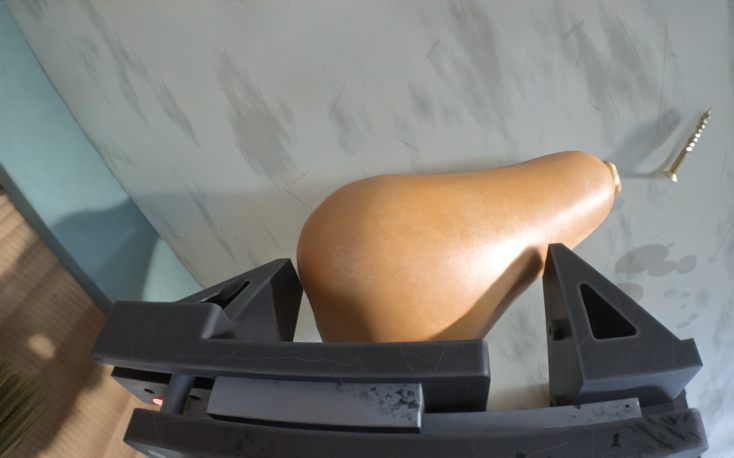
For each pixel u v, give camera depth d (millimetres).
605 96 157
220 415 72
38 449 165
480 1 149
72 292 215
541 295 225
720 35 128
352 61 174
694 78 141
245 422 72
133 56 192
